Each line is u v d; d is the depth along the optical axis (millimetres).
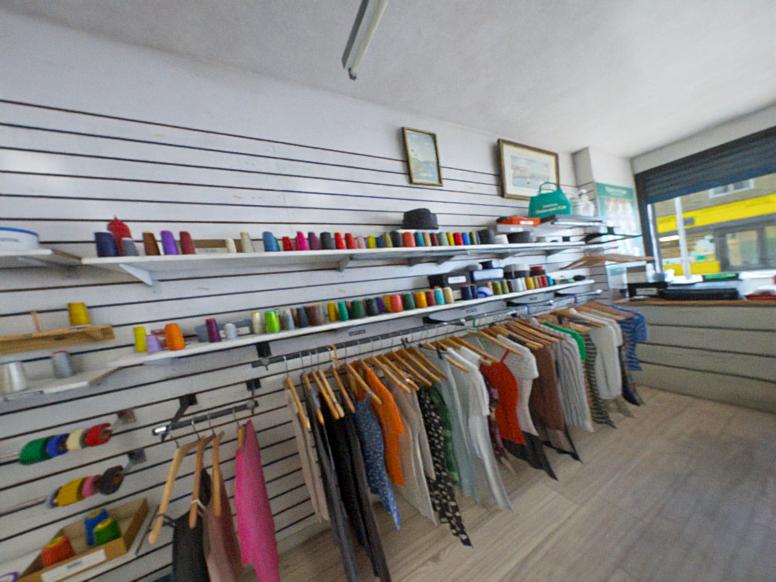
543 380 1149
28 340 759
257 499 727
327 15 893
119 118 888
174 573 569
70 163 825
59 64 823
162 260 740
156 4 805
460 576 903
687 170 2270
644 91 1494
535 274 1760
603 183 2195
